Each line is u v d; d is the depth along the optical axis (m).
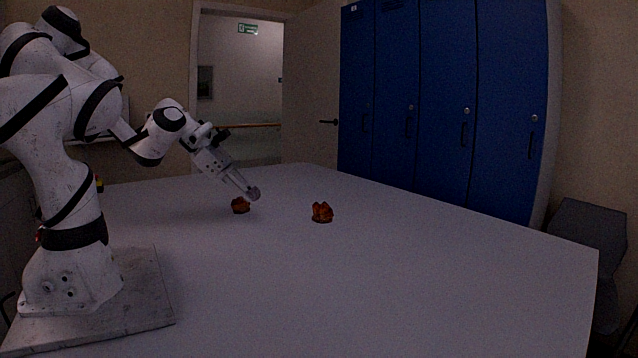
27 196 1.217
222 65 3.467
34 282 0.309
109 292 0.393
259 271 0.571
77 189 0.348
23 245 1.068
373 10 1.380
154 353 0.318
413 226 0.816
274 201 1.027
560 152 1.095
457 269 0.567
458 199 1.156
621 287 0.836
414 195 1.131
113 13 1.605
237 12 2.194
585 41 0.880
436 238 0.730
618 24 0.733
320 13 2.018
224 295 0.480
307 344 0.374
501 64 0.897
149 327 0.359
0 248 0.828
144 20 1.767
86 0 1.448
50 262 0.325
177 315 0.408
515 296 0.444
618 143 0.840
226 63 3.491
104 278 0.390
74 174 0.341
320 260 0.625
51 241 0.326
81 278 0.350
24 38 0.304
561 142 1.084
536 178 0.852
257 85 3.823
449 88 1.116
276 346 0.367
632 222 0.805
